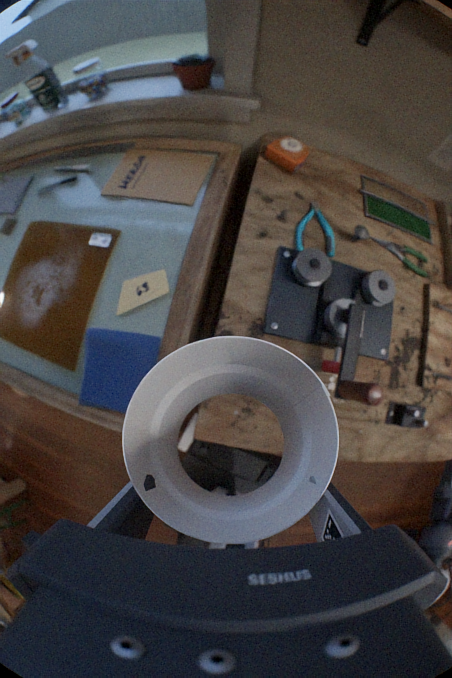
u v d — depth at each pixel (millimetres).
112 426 407
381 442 387
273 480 159
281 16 124
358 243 422
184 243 447
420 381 387
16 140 397
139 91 334
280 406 168
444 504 255
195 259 436
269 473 1018
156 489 103
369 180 440
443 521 236
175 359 117
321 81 260
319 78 254
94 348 411
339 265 405
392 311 398
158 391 126
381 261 420
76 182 465
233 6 109
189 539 852
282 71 259
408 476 1207
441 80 120
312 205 419
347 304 360
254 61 240
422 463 1215
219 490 711
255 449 387
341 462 1225
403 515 1175
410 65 131
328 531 71
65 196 462
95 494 1191
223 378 163
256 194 430
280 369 131
